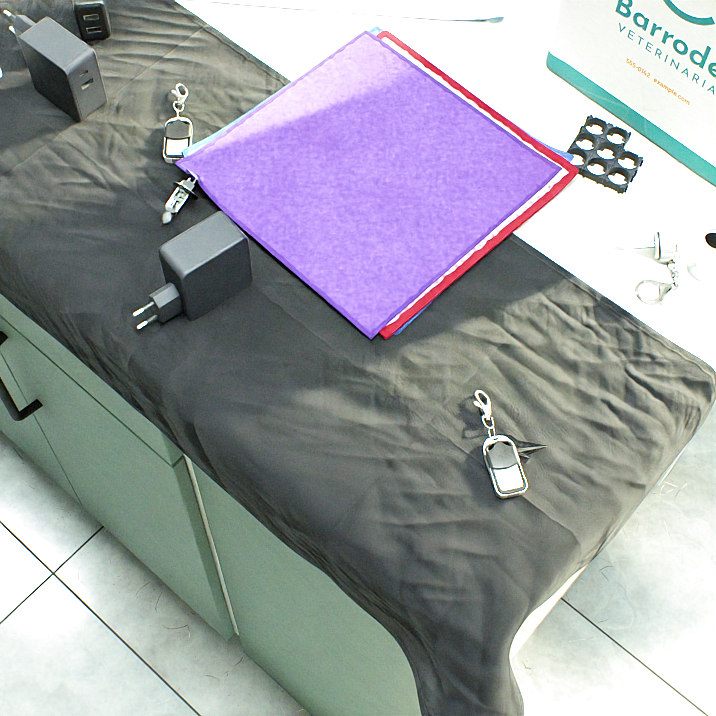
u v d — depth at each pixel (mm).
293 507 816
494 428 839
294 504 815
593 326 886
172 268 832
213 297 875
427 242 914
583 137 980
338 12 1056
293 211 927
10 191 941
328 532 804
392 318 877
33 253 909
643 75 938
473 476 819
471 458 826
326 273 897
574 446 833
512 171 953
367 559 791
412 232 918
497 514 805
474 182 946
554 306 894
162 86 1004
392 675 1077
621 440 833
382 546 791
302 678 1459
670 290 905
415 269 900
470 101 992
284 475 818
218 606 1440
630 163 970
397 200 935
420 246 912
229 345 871
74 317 892
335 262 902
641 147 979
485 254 912
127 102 994
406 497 810
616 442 832
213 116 988
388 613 814
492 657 761
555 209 944
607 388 858
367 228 920
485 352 872
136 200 940
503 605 768
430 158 958
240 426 836
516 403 850
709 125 918
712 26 850
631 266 916
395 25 1049
